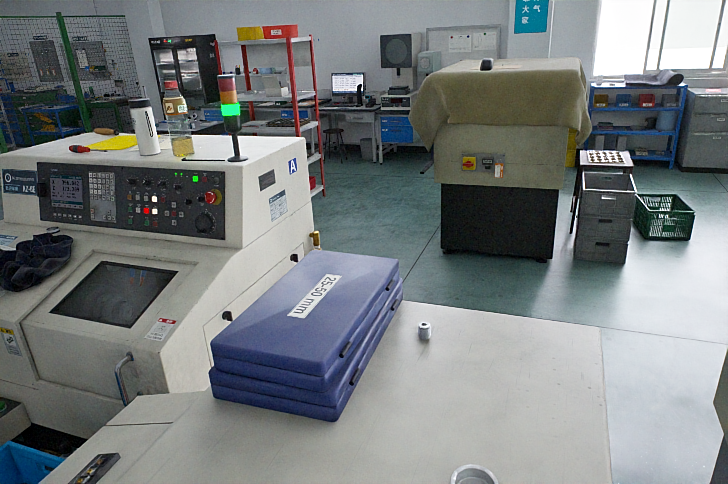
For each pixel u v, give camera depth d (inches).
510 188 153.31
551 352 24.30
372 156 295.23
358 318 22.94
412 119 158.07
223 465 19.02
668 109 236.01
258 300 24.64
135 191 67.82
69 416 62.12
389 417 20.87
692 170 237.81
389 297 27.15
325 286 25.58
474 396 21.75
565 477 17.70
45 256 66.79
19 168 75.48
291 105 290.55
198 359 57.27
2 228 75.69
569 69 135.33
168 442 20.25
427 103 151.72
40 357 60.53
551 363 23.53
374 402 21.75
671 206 183.25
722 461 62.58
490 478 17.23
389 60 266.21
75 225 73.01
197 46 306.32
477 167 153.01
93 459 36.39
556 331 25.88
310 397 20.55
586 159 176.37
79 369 58.58
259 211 66.17
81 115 309.68
